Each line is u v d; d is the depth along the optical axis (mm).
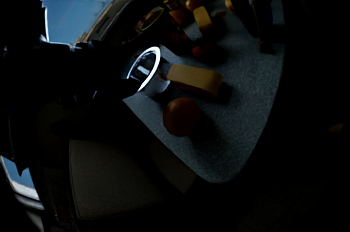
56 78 82
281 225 228
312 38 221
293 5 172
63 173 556
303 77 240
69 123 557
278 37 132
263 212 413
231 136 169
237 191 630
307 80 224
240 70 185
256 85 159
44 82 68
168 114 180
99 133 721
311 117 199
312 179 219
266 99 143
